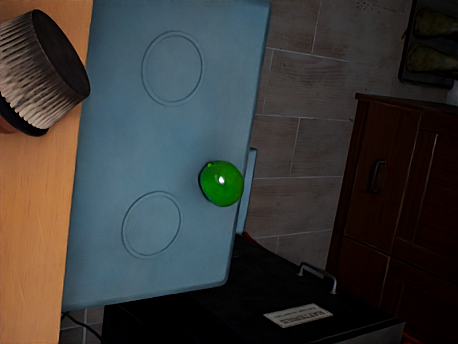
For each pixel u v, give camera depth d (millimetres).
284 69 1762
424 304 1774
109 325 1492
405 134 1816
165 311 1287
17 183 361
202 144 764
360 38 1938
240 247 1573
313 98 1871
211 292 1256
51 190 377
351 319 1226
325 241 2094
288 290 1331
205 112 754
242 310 1191
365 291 1940
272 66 1729
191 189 772
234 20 746
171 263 782
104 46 645
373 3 1935
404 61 2071
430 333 1757
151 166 724
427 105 1883
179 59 710
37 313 392
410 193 1803
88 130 659
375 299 1908
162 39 688
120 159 694
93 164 674
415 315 1799
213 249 823
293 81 1797
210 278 833
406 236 1815
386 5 1978
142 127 702
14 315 382
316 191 1994
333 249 2099
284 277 1406
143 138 707
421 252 1773
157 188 738
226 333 1121
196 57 724
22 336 390
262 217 1863
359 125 2004
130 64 671
